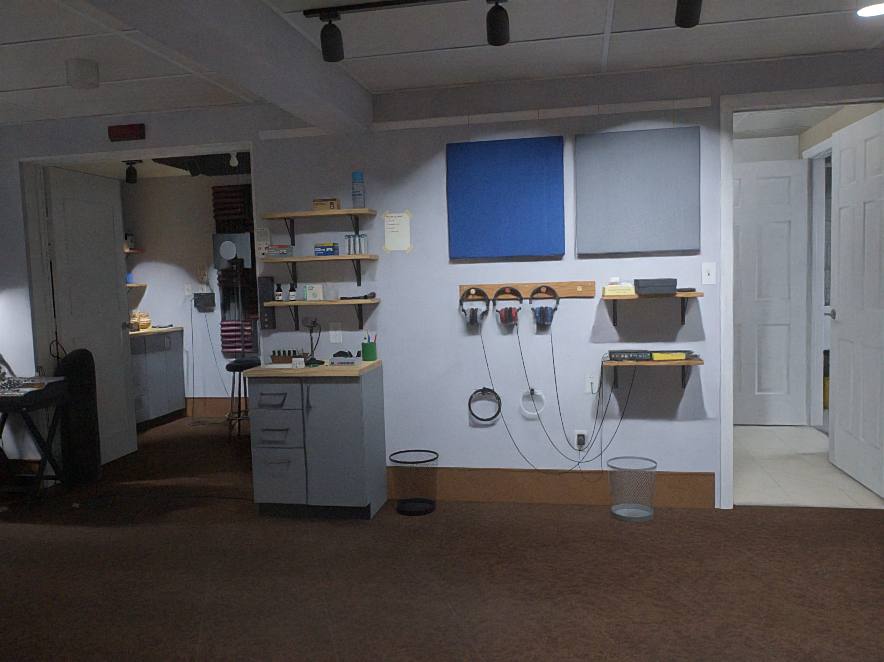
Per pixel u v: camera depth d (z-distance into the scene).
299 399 3.716
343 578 3.048
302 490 3.757
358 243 3.910
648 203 3.664
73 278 4.811
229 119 4.116
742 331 5.629
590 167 3.704
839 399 4.370
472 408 3.988
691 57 3.463
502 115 3.797
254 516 3.891
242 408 6.755
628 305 3.778
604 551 3.245
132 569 3.220
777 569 2.991
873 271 3.870
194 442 5.751
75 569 3.242
